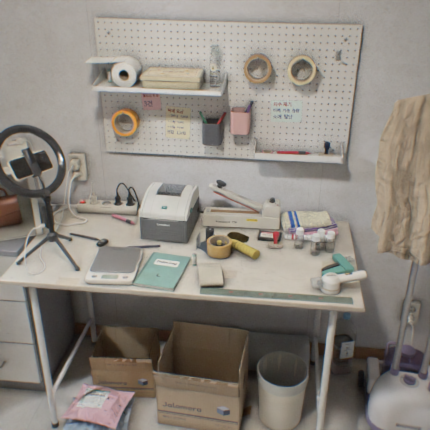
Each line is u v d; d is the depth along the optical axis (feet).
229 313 8.727
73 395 8.069
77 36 7.025
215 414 7.339
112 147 7.591
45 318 7.926
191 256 6.833
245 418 7.714
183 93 6.574
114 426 7.229
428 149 5.809
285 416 7.384
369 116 7.048
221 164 7.586
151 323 9.004
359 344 8.699
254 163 7.522
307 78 6.706
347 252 6.950
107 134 7.512
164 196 7.148
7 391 8.139
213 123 7.245
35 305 6.636
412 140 5.798
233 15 6.687
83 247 7.004
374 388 7.443
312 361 8.620
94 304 8.963
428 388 7.257
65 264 6.653
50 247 6.999
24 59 7.244
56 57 7.181
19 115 7.611
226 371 8.044
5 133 6.214
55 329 8.320
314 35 6.683
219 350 7.894
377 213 6.284
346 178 7.465
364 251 7.939
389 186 6.036
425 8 6.415
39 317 6.735
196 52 6.873
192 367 8.134
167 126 7.356
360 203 7.607
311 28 6.589
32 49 7.171
